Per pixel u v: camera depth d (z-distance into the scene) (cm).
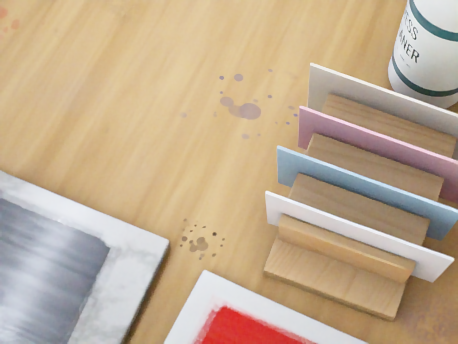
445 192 68.2
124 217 69.9
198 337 64.0
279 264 67.7
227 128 75.5
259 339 64.4
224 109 76.5
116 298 64.8
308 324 65.4
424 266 63.3
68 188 70.9
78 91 76.1
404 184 64.9
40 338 62.4
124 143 73.7
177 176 72.5
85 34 79.5
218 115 76.1
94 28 80.0
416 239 63.3
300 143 70.2
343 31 82.4
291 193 64.6
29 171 71.4
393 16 83.9
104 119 74.8
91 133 73.9
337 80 65.1
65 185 71.0
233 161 73.7
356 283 67.2
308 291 67.9
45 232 67.2
